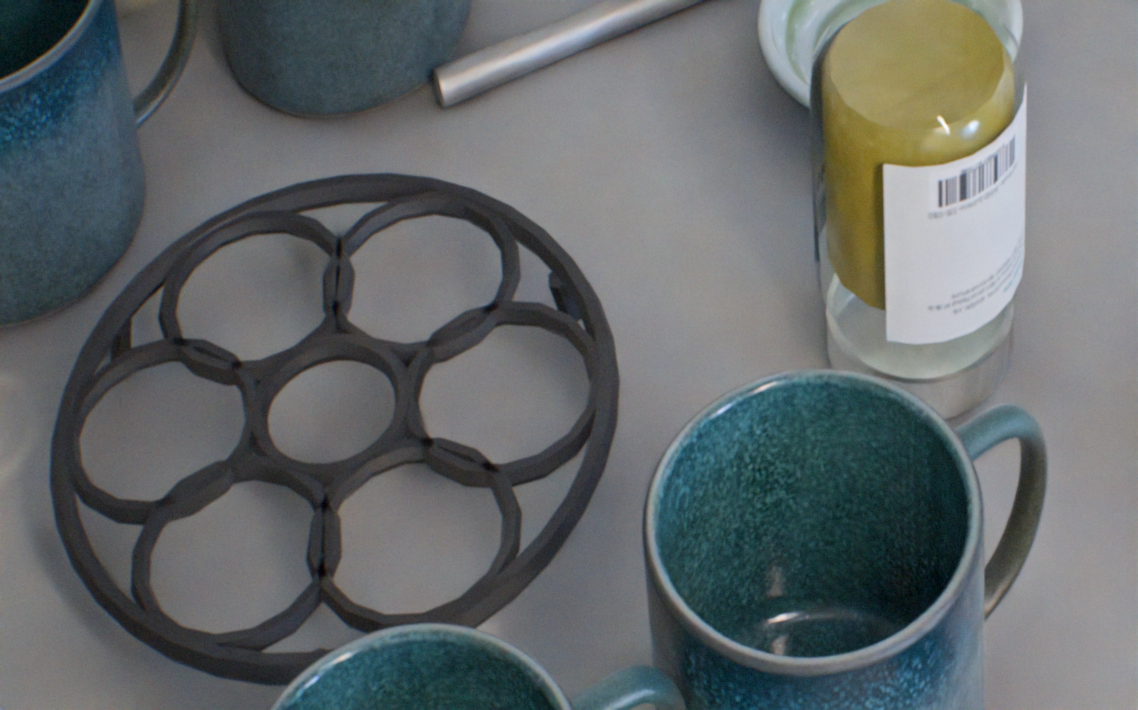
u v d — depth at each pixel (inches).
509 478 34.59
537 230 37.28
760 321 37.51
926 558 32.75
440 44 40.56
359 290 38.00
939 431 31.52
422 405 36.61
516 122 40.15
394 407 36.59
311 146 39.90
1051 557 34.83
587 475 34.48
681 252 38.38
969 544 30.41
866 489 32.80
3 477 35.87
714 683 29.89
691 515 32.01
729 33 41.33
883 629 33.67
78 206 37.18
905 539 32.89
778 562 33.40
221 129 40.18
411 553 34.98
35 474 35.90
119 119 37.66
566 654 33.93
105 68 37.04
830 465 32.71
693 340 37.30
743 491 32.59
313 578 33.50
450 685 30.04
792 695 29.56
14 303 37.29
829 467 32.73
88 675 33.75
